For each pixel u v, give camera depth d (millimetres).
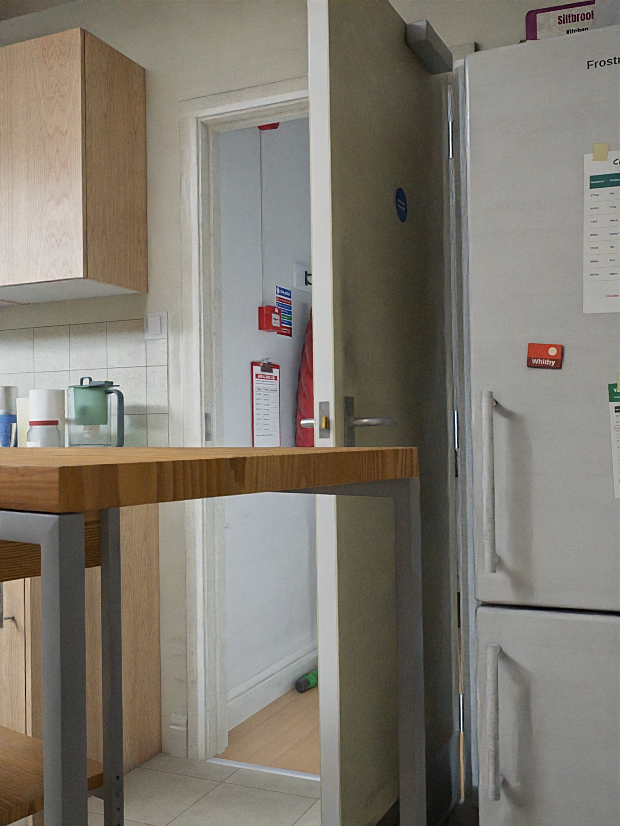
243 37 2580
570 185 1591
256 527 3097
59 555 613
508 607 1649
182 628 2649
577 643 1578
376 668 1757
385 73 1881
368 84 1787
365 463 916
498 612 1639
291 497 3376
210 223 2676
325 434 1604
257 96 2540
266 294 3212
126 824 2184
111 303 2770
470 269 1668
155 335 2689
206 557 2617
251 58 2568
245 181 3076
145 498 676
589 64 1579
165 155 2690
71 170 2438
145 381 2706
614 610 1556
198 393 2621
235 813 2237
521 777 1617
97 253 2478
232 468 755
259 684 3067
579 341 1582
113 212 2552
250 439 3069
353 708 1645
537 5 2224
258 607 3098
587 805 1568
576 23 1936
